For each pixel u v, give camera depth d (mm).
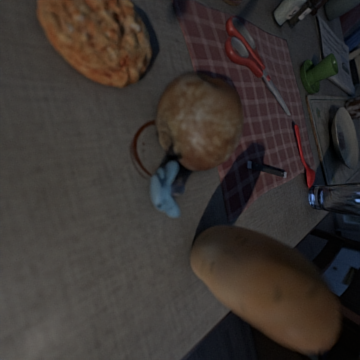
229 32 198
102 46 102
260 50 243
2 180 88
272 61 259
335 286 1484
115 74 113
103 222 111
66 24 94
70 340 96
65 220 100
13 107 93
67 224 101
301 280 66
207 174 164
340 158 335
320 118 335
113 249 113
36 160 96
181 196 146
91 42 100
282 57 279
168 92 106
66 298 97
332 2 418
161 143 133
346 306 316
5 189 88
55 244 97
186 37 167
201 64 174
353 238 1990
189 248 145
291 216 242
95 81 117
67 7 96
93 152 112
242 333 1105
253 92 222
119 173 120
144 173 130
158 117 120
